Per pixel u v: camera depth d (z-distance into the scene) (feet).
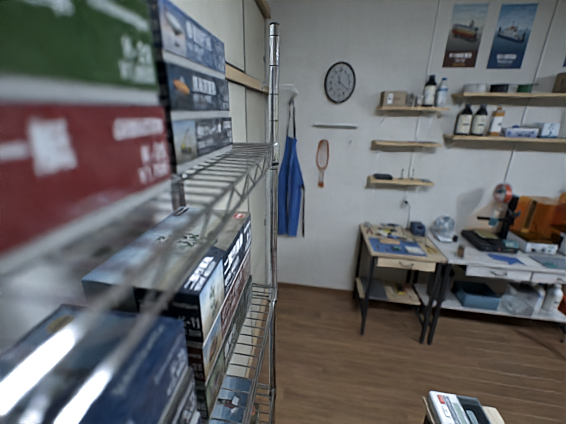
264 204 8.219
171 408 0.975
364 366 6.571
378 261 6.651
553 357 6.913
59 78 0.473
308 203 8.289
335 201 8.125
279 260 9.114
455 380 6.270
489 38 6.253
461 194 7.457
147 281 1.196
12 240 0.403
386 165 7.544
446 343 7.271
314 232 8.567
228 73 3.731
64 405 0.741
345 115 7.306
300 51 6.993
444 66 6.569
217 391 1.471
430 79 6.490
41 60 0.440
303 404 5.698
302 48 6.963
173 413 0.973
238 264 1.740
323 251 8.729
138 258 1.376
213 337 1.369
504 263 6.174
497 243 6.687
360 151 7.540
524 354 6.983
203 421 1.384
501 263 6.172
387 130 7.250
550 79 6.308
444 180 7.414
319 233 8.549
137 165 0.676
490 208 7.448
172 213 0.665
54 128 0.458
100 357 0.884
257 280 7.694
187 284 1.181
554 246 6.471
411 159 7.370
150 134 0.723
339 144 7.575
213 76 1.341
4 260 0.399
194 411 1.182
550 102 6.449
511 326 7.894
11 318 1.115
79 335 0.319
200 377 1.288
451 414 2.972
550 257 6.449
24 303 1.164
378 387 6.078
